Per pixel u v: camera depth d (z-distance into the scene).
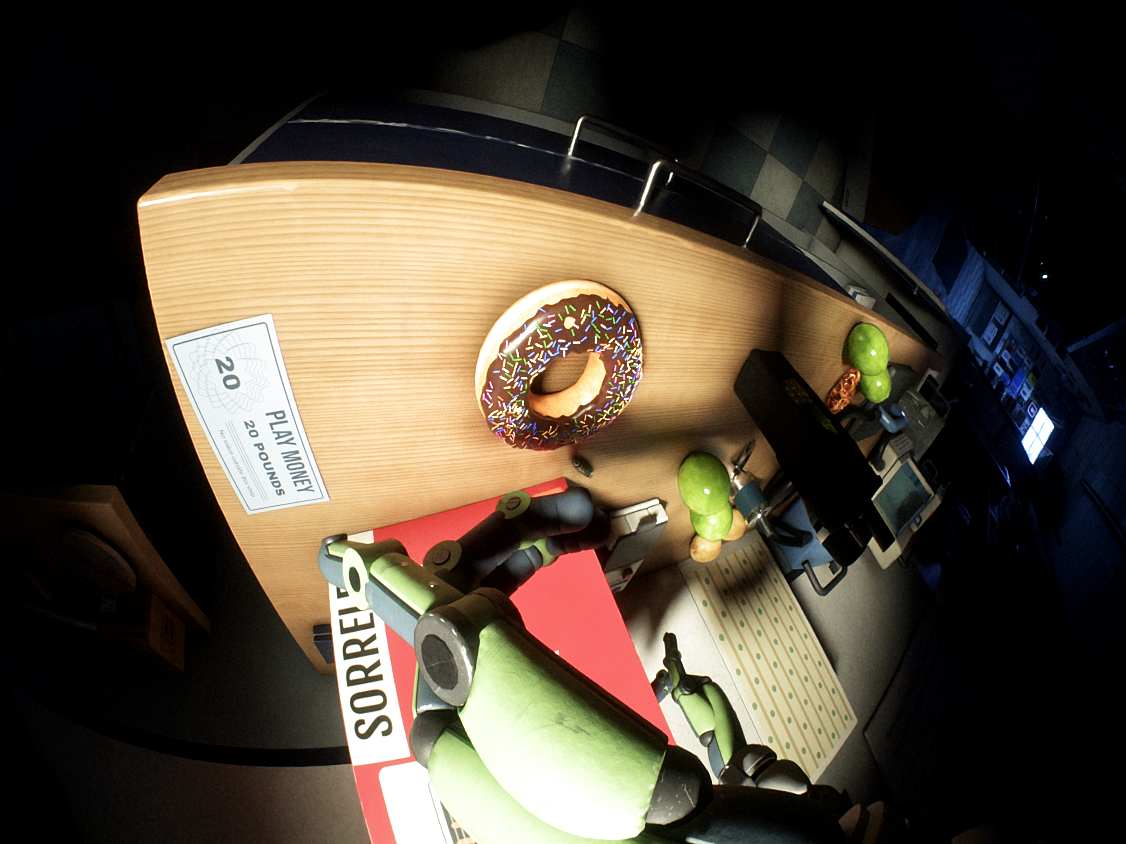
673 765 0.058
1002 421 3.005
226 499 0.205
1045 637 0.673
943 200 1.917
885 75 1.059
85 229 0.413
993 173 1.131
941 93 1.072
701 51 0.900
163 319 0.124
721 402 0.370
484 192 0.171
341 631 0.229
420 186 0.156
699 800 0.053
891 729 0.584
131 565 0.250
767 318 0.316
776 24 0.873
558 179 0.276
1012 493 2.515
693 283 0.256
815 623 0.801
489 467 0.293
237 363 0.160
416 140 0.254
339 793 0.347
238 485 0.203
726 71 0.961
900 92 0.949
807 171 1.326
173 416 0.374
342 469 0.235
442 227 0.171
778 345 0.351
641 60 0.880
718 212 0.464
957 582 1.103
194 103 0.483
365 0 0.463
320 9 0.523
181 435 0.398
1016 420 2.971
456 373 0.227
